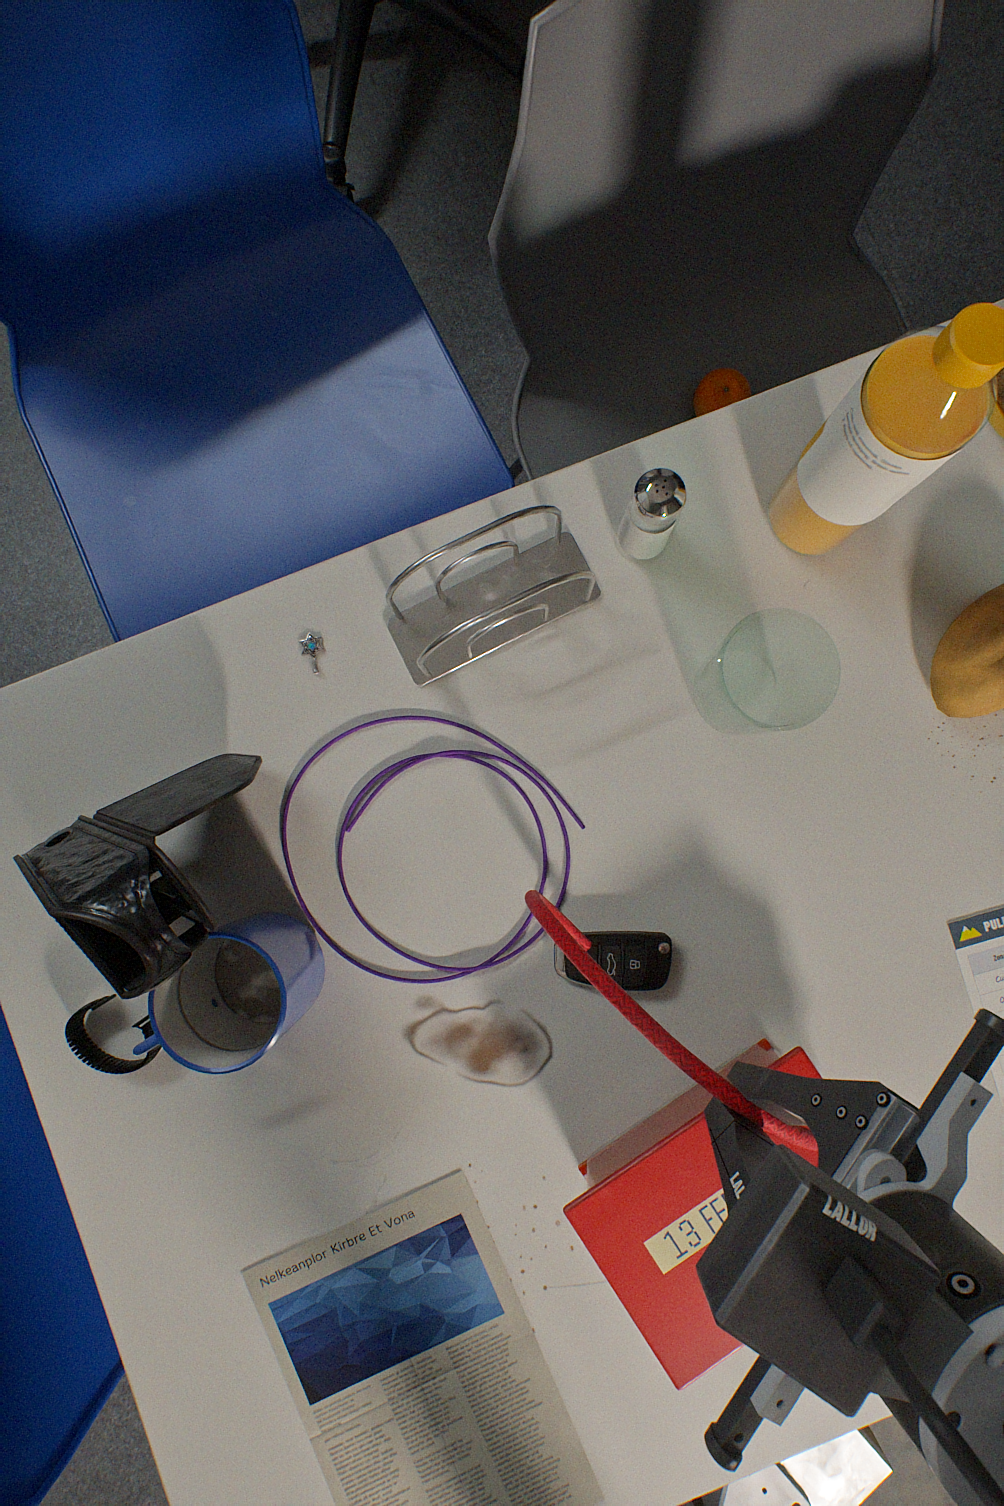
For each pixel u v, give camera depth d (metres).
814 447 0.454
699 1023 0.529
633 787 0.540
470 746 0.542
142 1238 0.522
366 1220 0.521
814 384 0.558
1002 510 0.551
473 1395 0.513
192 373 0.864
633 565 0.550
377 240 0.844
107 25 0.645
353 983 0.532
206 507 0.849
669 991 0.531
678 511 0.471
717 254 0.798
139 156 0.745
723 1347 0.450
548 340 0.794
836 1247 0.184
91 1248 0.522
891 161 1.347
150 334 0.857
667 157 0.674
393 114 1.358
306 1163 0.525
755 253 0.807
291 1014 0.453
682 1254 0.453
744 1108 0.336
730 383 0.814
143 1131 0.526
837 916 0.533
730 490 0.553
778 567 0.550
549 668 0.546
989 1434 0.194
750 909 0.534
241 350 0.866
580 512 0.553
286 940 0.480
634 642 0.547
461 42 1.366
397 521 0.843
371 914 0.535
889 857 0.536
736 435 0.556
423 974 0.532
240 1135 0.526
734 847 0.537
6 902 0.537
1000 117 1.351
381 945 0.534
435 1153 0.525
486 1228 0.520
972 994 0.528
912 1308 0.184
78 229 0.775
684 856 0.537
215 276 0.851
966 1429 0.192
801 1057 0.460
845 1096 0.286
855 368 0.559
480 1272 0.518
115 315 0.842
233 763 0.510
